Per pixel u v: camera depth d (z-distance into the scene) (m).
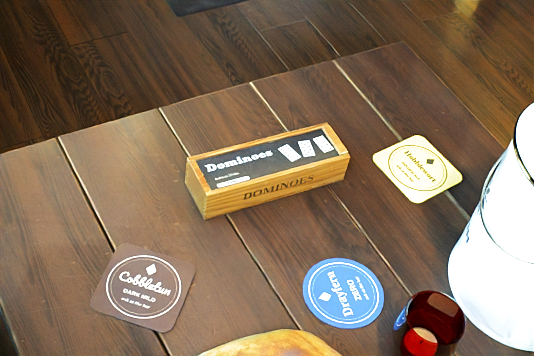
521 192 0.740
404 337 0.815
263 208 0.935
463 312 0.875
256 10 2.444
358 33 2.443
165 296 0.830
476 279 0.839
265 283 0.863
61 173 0.924
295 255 0.895
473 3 2.666
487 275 0.820
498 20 2.620
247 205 0.929
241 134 1.013
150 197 0.920
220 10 2.417
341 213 0.948
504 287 0.804
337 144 0.960
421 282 0.895
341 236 0.924
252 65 2.262
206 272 0.861
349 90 1.103
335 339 0.828
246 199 0.918
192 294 0.839
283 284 0.866
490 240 0.803
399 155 1.028
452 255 0.917
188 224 0.902
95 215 0.899
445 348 0.839
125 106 2.073
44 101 2.041
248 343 0.768
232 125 1.021
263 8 2.457
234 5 2.445
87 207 0.896
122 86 2.123
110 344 0.784
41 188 0.904
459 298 0.878
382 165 1.011
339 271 0.887
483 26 2.580
